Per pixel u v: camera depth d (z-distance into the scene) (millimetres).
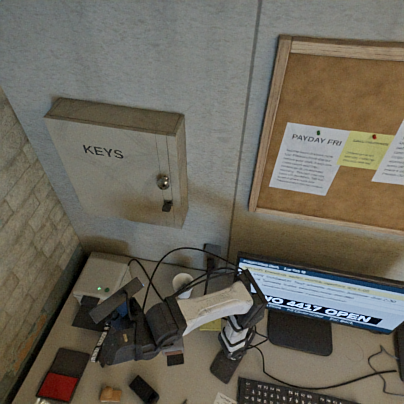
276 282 1005
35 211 1088
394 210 886
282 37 621
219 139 844
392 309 979
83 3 665
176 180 859
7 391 1126
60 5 678
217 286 1320
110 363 677
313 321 1223
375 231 950
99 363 1139
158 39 685
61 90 832
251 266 966
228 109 773
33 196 1060
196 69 716
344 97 681
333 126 735
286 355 1159
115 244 1362
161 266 1377
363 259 1097
